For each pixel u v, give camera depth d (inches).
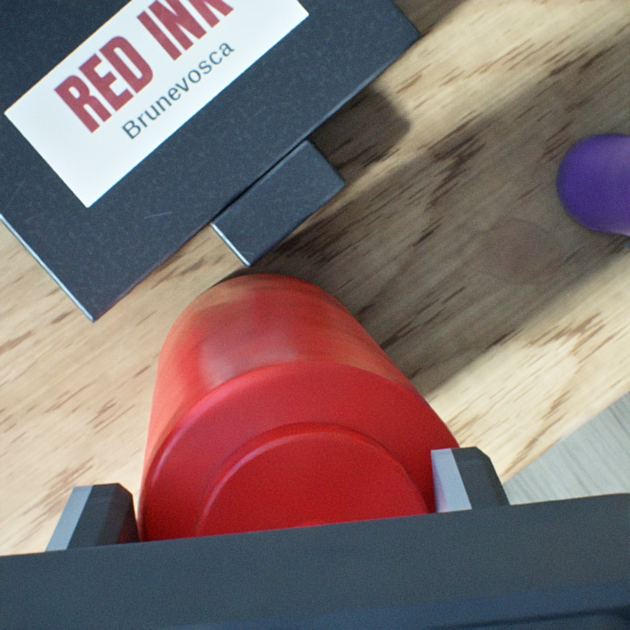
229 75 15.15
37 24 14.97
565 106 16.16
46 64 15.02
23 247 15.92
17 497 16.20
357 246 16.16
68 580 7.10
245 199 15.30
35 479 16.19
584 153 15.58
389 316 16.27
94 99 15.08
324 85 15.23
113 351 16.10
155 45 15.06
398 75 16.00
